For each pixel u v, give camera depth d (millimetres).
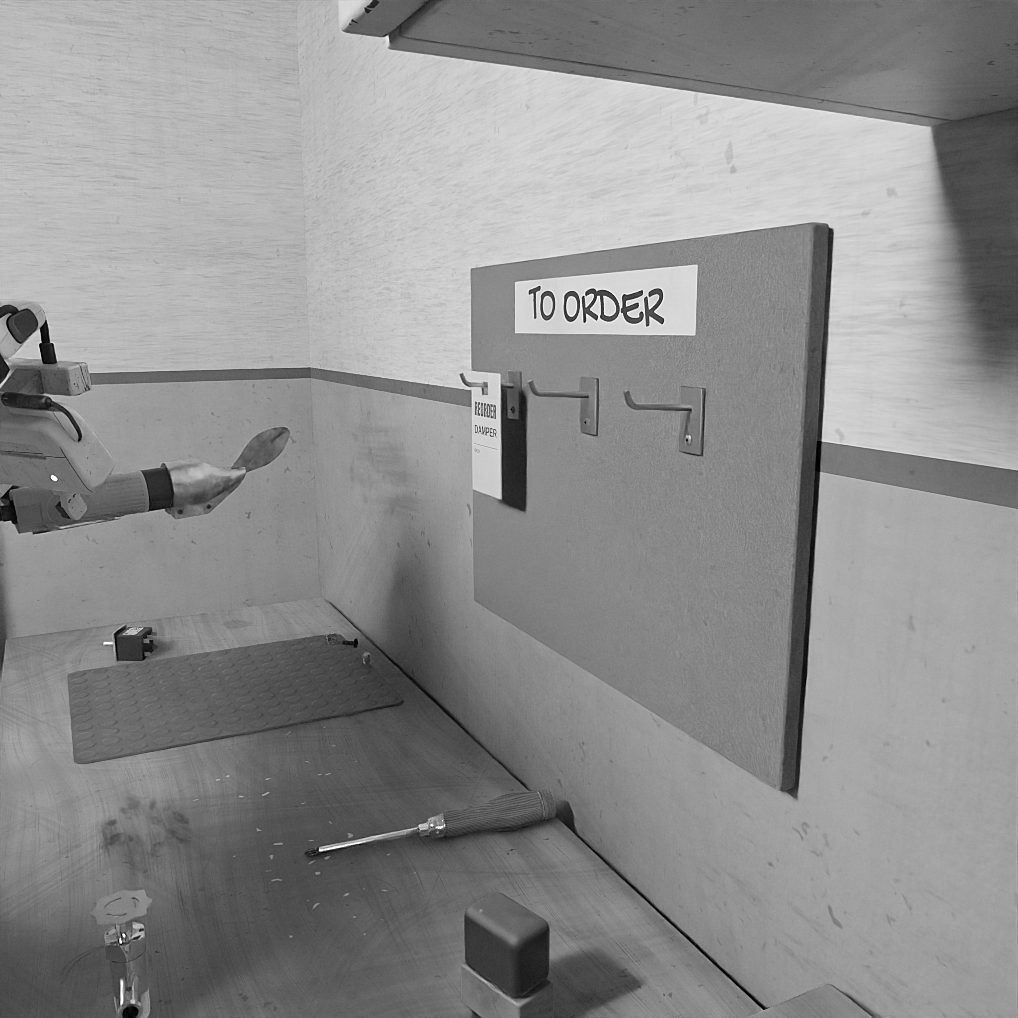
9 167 1295
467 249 943
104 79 1329
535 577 838
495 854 788
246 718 1056
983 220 428
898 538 490
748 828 623
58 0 1285
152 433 1446
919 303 464
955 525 457
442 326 1019
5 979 629
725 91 382
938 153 446
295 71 1447
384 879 752
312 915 704
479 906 590
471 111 906
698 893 682
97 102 1331
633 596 696
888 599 499
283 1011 603
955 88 373
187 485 876
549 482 798
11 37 1268
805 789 570
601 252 693
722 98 581
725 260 569
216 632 1365
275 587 1579
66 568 1423
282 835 817
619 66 346
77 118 1323
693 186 614
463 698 1062
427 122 1007
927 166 452
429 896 729
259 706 1089
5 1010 600
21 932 680
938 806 481
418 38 311
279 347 1512
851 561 521
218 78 1398
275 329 1504
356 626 1431
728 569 594
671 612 654
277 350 1511
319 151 1384
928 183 453
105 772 932
